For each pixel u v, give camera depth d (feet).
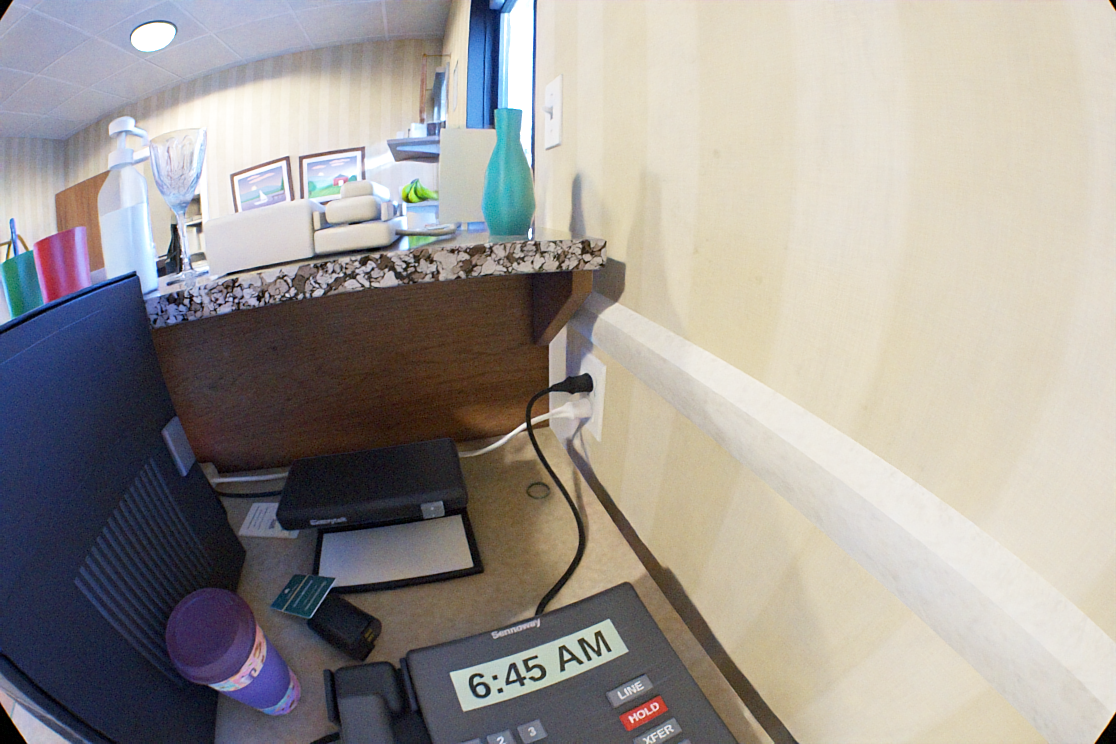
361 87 7.450
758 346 0.808
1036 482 0.235
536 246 1.114
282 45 5.664
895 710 0.366
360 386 1.619
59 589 0.184
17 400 0.193
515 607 1.058
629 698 0.663
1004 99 0.193
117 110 4.192
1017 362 0.277
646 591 1.111
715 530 1.009
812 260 0.631
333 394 1.581
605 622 0.848
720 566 0.988
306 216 0.941
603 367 1.587
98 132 4.083
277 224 0.915
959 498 0.366
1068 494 0.177
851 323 0.570
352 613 0.864
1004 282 0.285
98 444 0.429
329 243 0.996
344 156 8.020
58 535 0.234
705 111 0.802
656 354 1.122
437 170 9.118
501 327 1.765
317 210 1.004
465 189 1.661
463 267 1.061
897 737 0.328
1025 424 0.263
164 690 0.331
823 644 0.603
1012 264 0.267
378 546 1.195
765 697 0.752
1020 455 0.268
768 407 0.758
